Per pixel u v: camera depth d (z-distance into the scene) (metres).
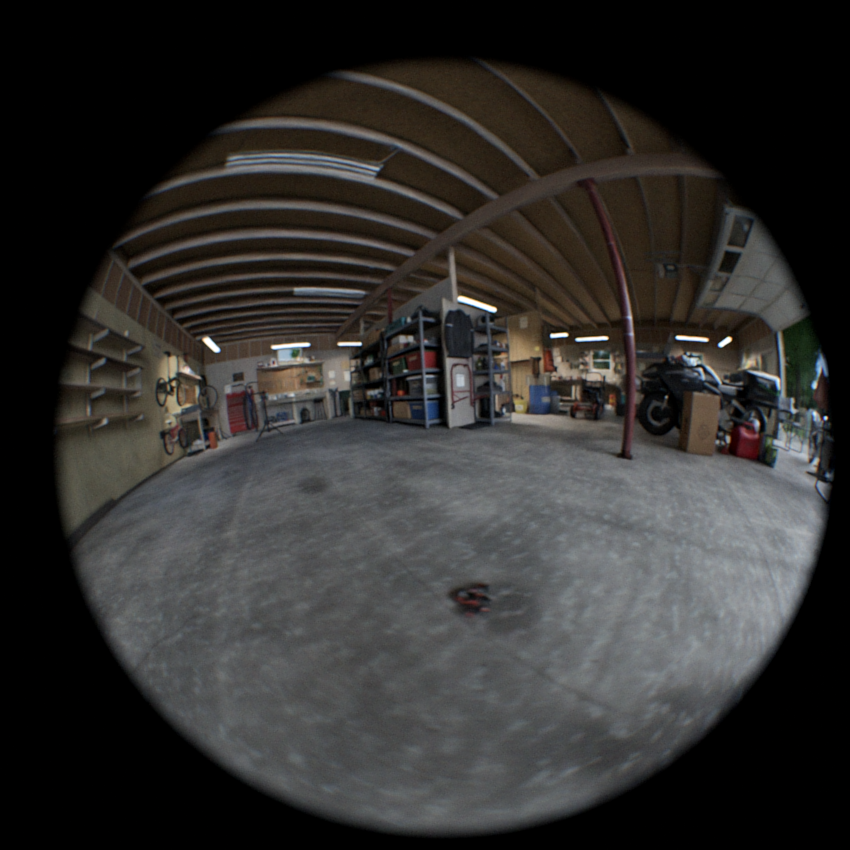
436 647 0.402
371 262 3.124
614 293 4.029
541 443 2.178
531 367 4.776
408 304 3.869
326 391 7.129
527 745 0.138
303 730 0.139
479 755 0.134
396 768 0.104
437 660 0.367
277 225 1.541
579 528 0.798
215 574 0.498
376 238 2.527
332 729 0.165
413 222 2.259
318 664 0.318
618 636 0.318
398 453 2.138
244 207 0.854
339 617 0.473
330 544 0.805
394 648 0.397
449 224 2.394
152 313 1.126
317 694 0.239
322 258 2.570
